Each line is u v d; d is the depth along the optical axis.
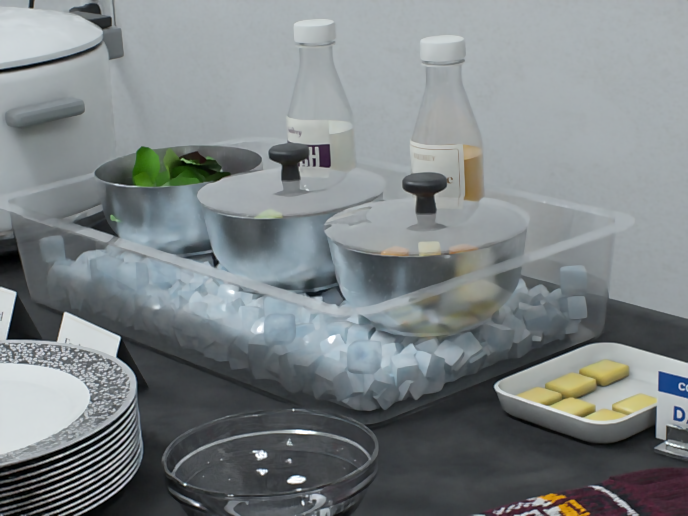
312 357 1.308
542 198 1.598
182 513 1.143
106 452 1.131
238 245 1.432
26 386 1.243
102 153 1.758
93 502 1.129
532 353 1.395
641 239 1.517
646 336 1.417
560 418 1.218
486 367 1.370
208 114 1.977
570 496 1.102
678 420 1.187
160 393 1.358
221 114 1.958
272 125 1.889
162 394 1.355
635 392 1.293
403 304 1.304
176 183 1.574
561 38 1.532
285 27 1.830
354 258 1.310
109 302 1.503
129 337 1.491
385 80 1.728
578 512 1.074
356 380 1.272
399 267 1.290
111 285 1.514
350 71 1.766
